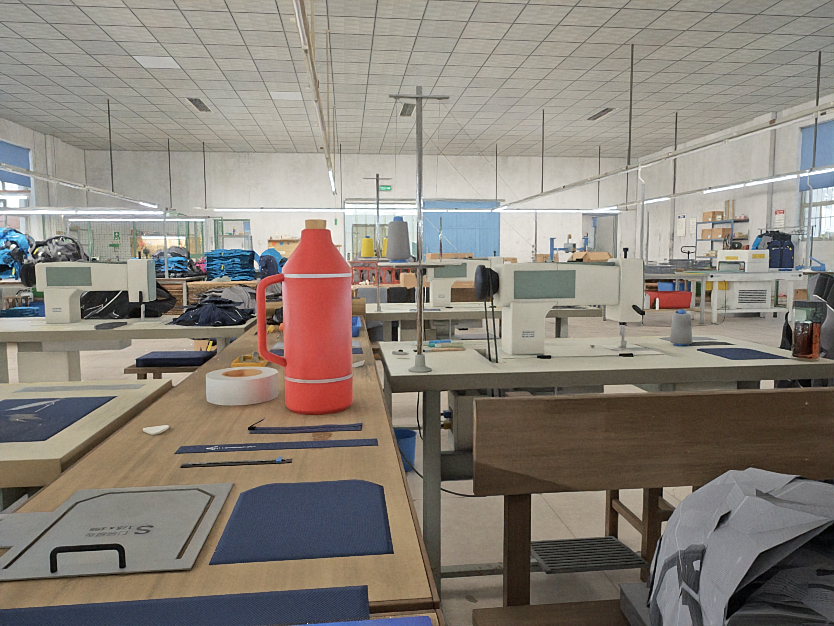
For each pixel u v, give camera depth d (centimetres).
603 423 96.7
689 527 30.2
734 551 27.1
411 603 49.7
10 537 60.8
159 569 54.5
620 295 171.3
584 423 96.3
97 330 232.3
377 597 50.4
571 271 168.8
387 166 1782.9
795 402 99.9
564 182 1849.0
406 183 1794.0
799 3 715.9
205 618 47.5
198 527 62.9
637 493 257.6
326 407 107.7
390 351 177.9
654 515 184.6
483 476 95.3
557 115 1293.1
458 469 173.3
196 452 87.5
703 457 99.1
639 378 149.8
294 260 106.9
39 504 69.5
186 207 1728.5
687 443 98.6
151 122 1342.5
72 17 748.2
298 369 107.2
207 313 243.7
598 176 966.7
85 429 99.5
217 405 115.0
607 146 1671.1
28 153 1396.1
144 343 702.9
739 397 98.7
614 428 96.9
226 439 93.7
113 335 233.2
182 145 1626.0
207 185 1729.4
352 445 90.3
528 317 167.7
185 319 246.0
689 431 98.4
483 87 1072.9
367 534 61.6
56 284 250.5
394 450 88.1
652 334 760.6
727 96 1141.4
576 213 1862.6
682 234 1627.0
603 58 915.8
